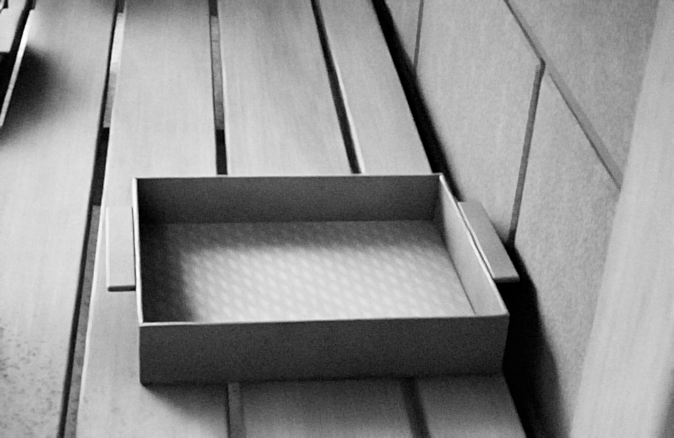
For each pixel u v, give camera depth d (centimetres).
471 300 85.6
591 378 44.0
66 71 116.1
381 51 125.2
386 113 112.8
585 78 72.8
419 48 123.2
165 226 92.0
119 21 192.1
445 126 110.7
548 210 79.7
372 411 76.3
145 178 90.3
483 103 97.0
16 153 101.8
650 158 38.7
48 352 79.3
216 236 91.2
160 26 127.0
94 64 117.9
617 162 67.4
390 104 114.5
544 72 82.8
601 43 70.1
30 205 94.8
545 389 79.8
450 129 108.7
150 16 129.2
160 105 111.2
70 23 126.2
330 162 104.0
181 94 113.5
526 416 84.0
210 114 110.3
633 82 65.1
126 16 128.7
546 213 80.1
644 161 39.2
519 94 86.7
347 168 103.3
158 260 87.9
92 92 112.6
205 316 82.5
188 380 77.0
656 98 38.3
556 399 77.5
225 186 91.5
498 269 82.6
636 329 39.8
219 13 131.4
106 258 81.0
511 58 88.9
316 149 105.8
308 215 93.7
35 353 79.1
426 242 92.4
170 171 100.8
